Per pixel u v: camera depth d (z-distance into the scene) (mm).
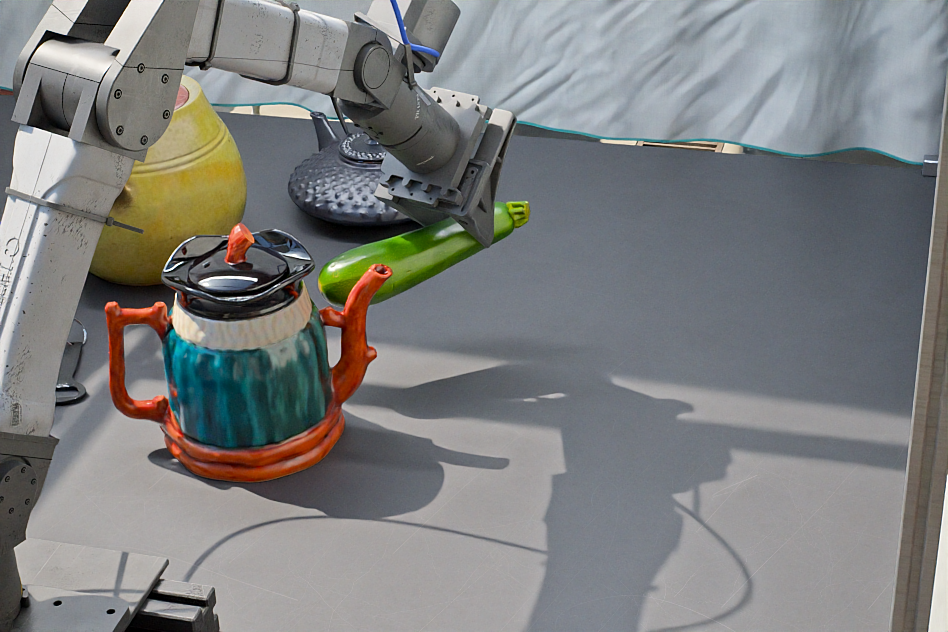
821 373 1608
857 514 1425
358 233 1869
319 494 1469
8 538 1206
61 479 1497
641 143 4252
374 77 1398
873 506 1434
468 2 2033
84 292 1775
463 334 1685
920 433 894
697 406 1567
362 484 1479
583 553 1392
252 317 1440
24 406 1199
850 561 1373
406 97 1458
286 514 1446
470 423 1554
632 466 1491
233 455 1477
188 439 1496
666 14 1970
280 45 1322
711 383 1599
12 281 1191
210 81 2155
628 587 1354
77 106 1184
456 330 1691
